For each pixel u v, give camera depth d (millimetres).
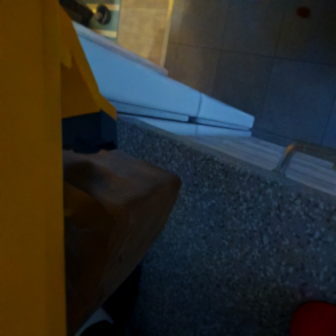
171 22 1273
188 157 201
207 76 1171
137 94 287
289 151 255
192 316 208
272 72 1001
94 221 53
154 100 321
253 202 172
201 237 198
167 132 245
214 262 193
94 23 1625
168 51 1294
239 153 348
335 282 146
